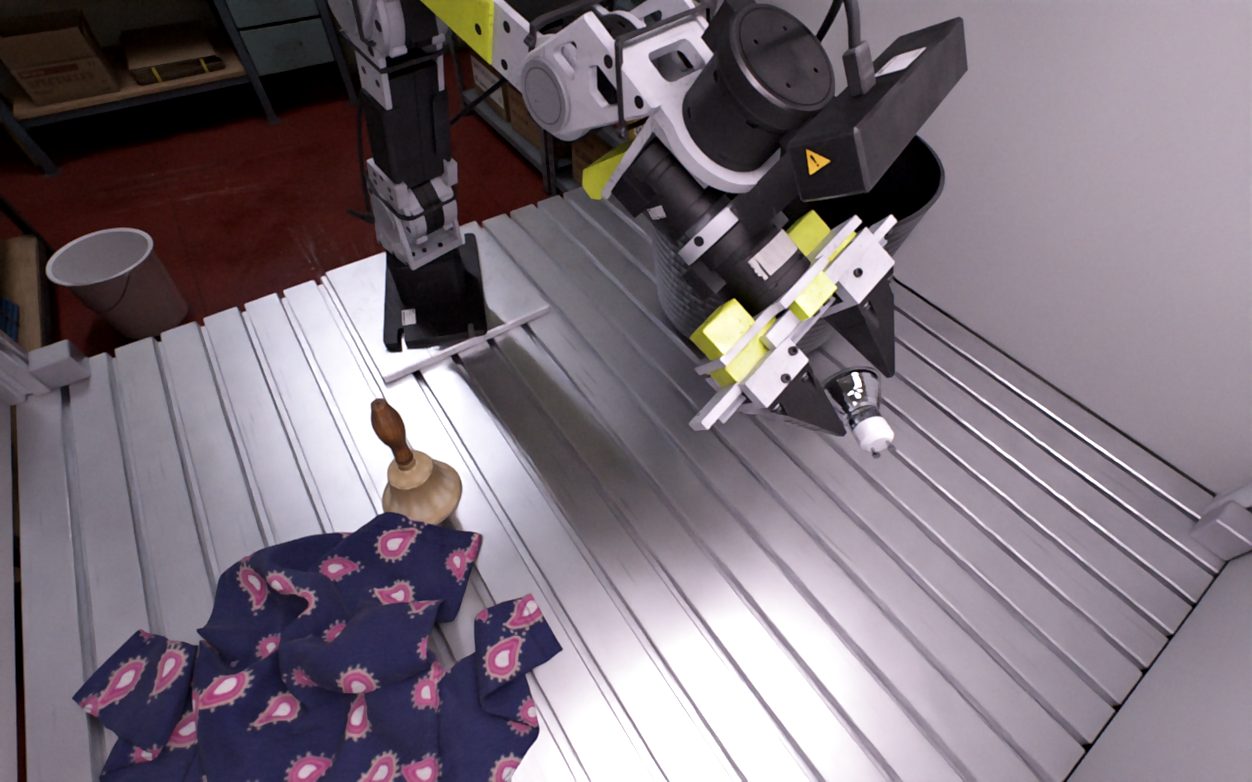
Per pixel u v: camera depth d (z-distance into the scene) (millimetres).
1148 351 605
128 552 537
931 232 751
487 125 2809
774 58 256
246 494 579
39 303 1761
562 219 900
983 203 680
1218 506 580
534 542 555
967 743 456
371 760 430
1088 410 1286
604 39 281
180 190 2376
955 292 760
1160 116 518
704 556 551
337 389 669
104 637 489
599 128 346
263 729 430
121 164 2491
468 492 588
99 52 2358
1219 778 324
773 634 517
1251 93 466
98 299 1675
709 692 475
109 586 517
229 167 2500
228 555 538
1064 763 450
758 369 329
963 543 567
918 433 654
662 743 451
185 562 533
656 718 462
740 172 298
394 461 545
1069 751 455
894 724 464
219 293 1981
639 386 685
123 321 1760
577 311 766
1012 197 650
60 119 2339
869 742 456
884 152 219
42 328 1703
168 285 1815
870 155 211
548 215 914
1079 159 582
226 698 434
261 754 419
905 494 601
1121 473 625
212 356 712
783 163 283
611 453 623
